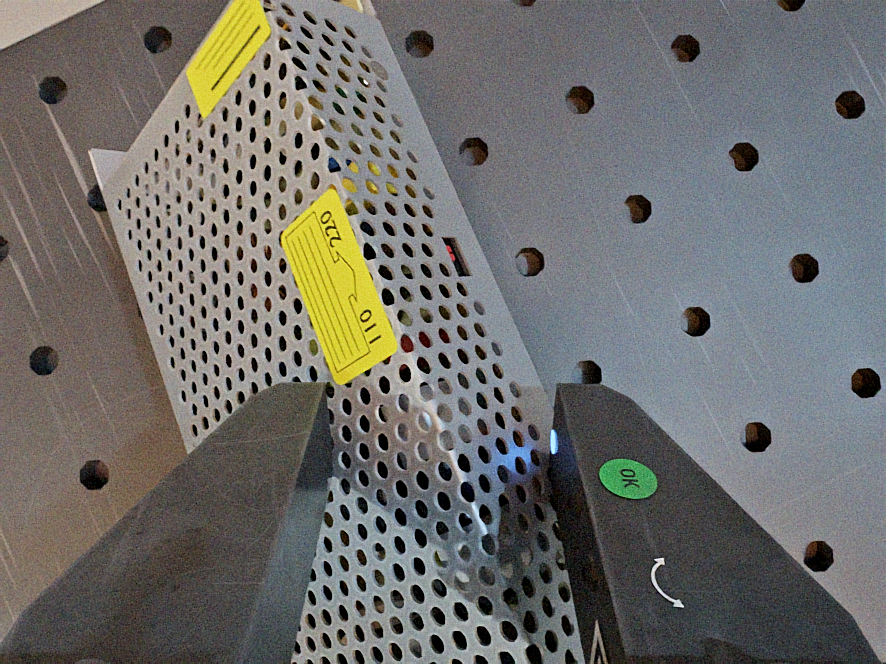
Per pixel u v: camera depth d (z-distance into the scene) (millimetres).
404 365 161
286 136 149
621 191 270
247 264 163
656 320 266
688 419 263
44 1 266
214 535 104
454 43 276
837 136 270
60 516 265
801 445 261
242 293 166
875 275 265
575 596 120
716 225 268
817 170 269
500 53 275
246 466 118
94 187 275
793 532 259
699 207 269
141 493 265
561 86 273
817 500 260
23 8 264
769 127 271
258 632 92
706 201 269
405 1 277
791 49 273
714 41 274
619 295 267
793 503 260
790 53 273
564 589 157
